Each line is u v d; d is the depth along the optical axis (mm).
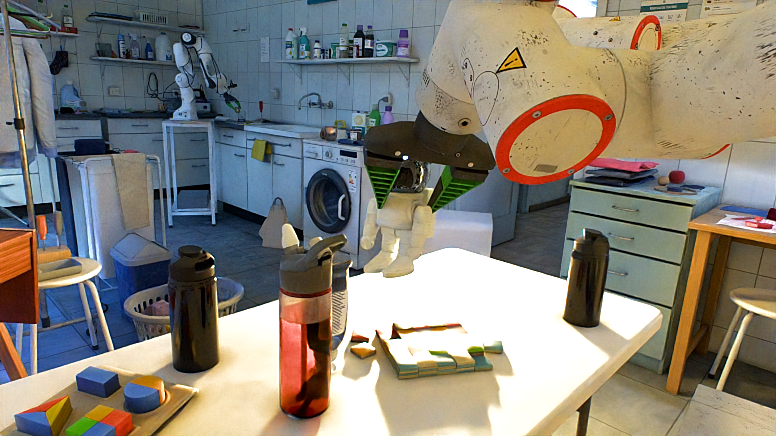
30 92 2417
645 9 2459
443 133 473
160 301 2241
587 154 339
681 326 2032
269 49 4747
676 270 2115
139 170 2562
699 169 2398
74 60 4767
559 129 315
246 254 3621
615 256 2287
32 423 601
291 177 3867
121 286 2457
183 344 762
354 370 803
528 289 1183
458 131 455
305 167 3575
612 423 1882
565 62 317
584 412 1159
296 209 3881
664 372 2262
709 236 1916
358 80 3960
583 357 877
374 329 946
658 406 2002
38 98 2421
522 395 755
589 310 985
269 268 3357
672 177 2393
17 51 2317
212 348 785
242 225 4388
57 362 2122
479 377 799
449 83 424
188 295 742
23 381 734
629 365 2309
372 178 548
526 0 358
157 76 5339
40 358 2147
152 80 5311
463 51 375
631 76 327
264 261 3491
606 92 322
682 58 307
